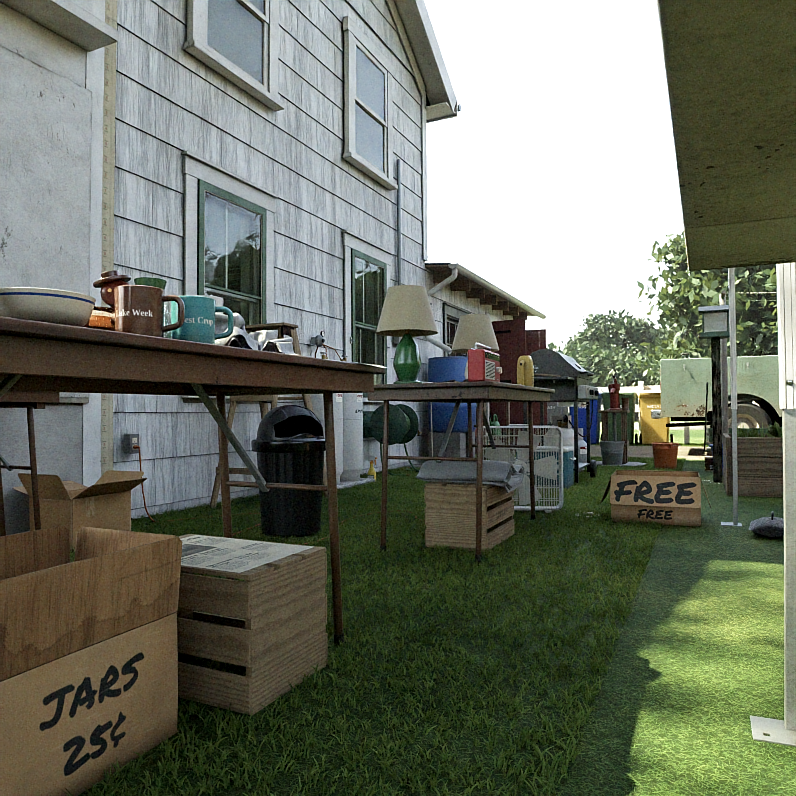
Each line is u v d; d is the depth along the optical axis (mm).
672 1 138
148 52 3903
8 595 911
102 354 931
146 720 1158
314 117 5589
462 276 8240
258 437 3232
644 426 11043
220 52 4465
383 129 6734
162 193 4003
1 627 904
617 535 3121
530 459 3621
